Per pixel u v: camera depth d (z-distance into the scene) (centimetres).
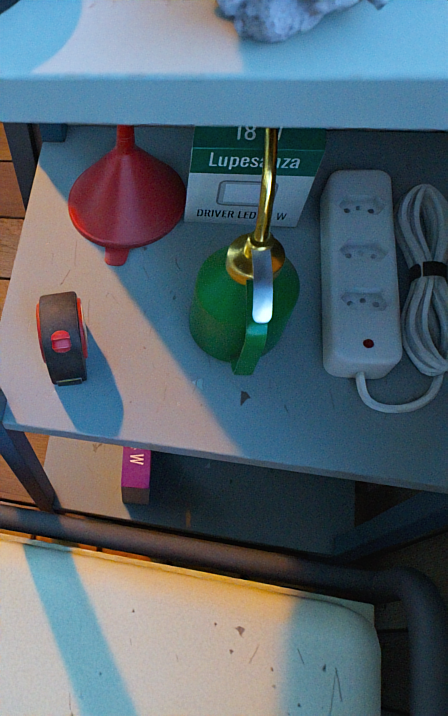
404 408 49.6
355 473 49.5
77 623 47.9
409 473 48.7
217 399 53.8
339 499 84.2
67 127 68.0
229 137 51.4
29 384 57.7
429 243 54.3
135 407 54.9
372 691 43.1
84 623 47.8
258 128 51.2
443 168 57.7
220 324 49.5
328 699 43.0
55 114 21.3
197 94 19.3
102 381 56.4
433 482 48.1
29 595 49.3
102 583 48.8
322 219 56.8
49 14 20.9
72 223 63.3
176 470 89.8
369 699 42.9
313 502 84.7
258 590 48.1
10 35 20.9
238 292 47.4
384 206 53.9
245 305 47.6
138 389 55.5
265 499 86.0
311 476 86.0
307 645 44.4
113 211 59.3
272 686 43.9
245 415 52.8
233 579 52.2
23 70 20.2
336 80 17.9
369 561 90.9
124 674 46.0
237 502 86.6
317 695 43.2
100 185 59.2
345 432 50.8
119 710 45.2
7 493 107.7
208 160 52.7
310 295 55.6
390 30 18.0
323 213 56.6
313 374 53.0
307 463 50.4
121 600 47.9
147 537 55.4
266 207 42.5
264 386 53.4
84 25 20.4
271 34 17.9
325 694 43.2
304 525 83.9
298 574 52.1
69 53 20.1
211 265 49.6
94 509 90.0
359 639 44.2
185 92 19.4
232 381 54.1
